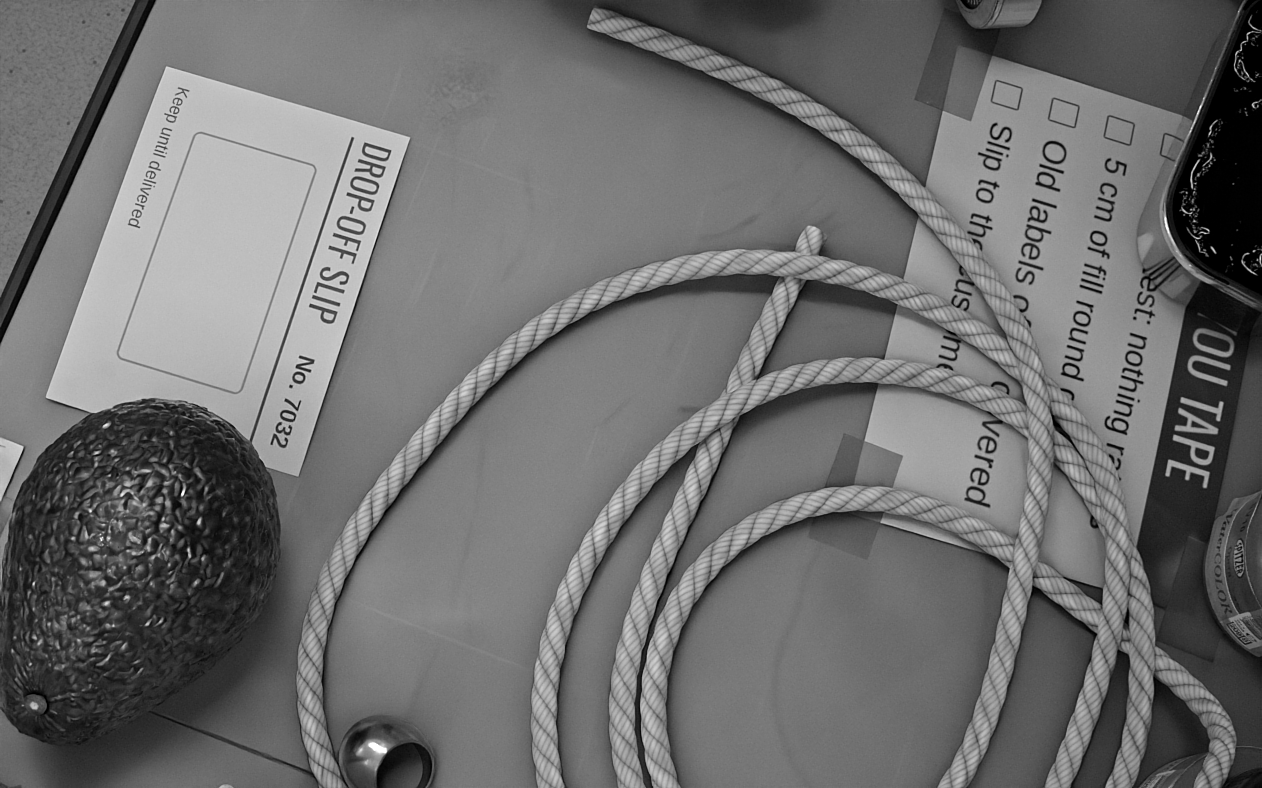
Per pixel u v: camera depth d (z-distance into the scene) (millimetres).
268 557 550
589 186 617
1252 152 591
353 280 609
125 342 606
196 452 537
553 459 601
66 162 619
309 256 611
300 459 600
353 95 622
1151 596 591
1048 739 585
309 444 602
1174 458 599
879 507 590
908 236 613
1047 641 590
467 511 598
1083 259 611
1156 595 591
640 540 596
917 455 600
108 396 604
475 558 596
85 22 1547
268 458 601
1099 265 610
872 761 584
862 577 594
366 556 596
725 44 625
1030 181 615
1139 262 611
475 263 612
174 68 624
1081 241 612
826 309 609
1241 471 600
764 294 610
